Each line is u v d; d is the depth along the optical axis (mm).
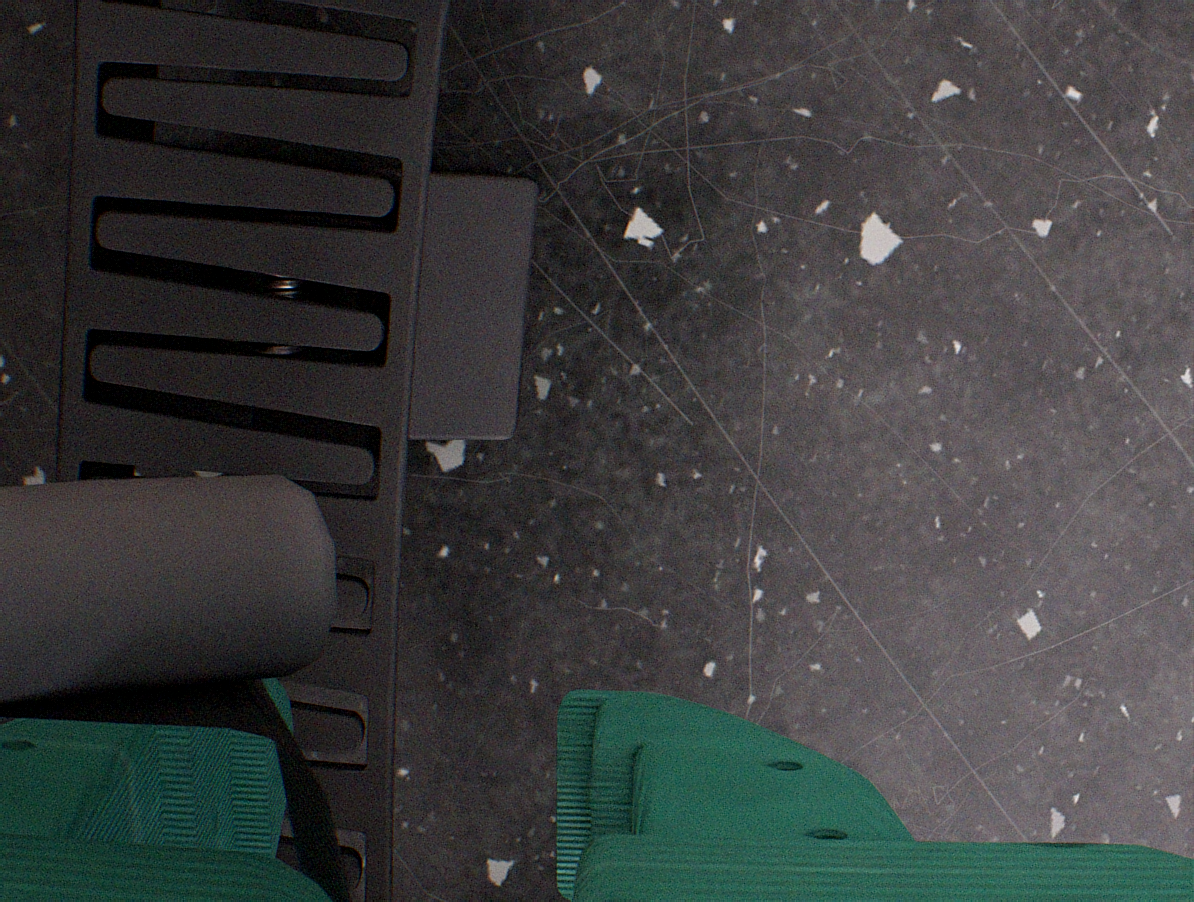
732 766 94
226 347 189
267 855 104
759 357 202
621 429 201
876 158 200
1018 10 200
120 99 148
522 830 208
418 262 159
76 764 82
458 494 198
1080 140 205
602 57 192
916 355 206
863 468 207
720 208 198
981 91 201
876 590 211
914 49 199
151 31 147
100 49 146
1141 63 204
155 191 151
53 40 178
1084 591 216
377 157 189
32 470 187
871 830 87
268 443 159
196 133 184
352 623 199
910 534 210
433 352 190
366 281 158
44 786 79
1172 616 219
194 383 156
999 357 208
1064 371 210
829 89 198
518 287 193
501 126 191
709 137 196
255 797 103
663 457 202
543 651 204
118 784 83
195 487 51
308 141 153
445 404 192
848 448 207
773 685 210
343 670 162
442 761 204
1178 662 220
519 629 203
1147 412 213
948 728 216
